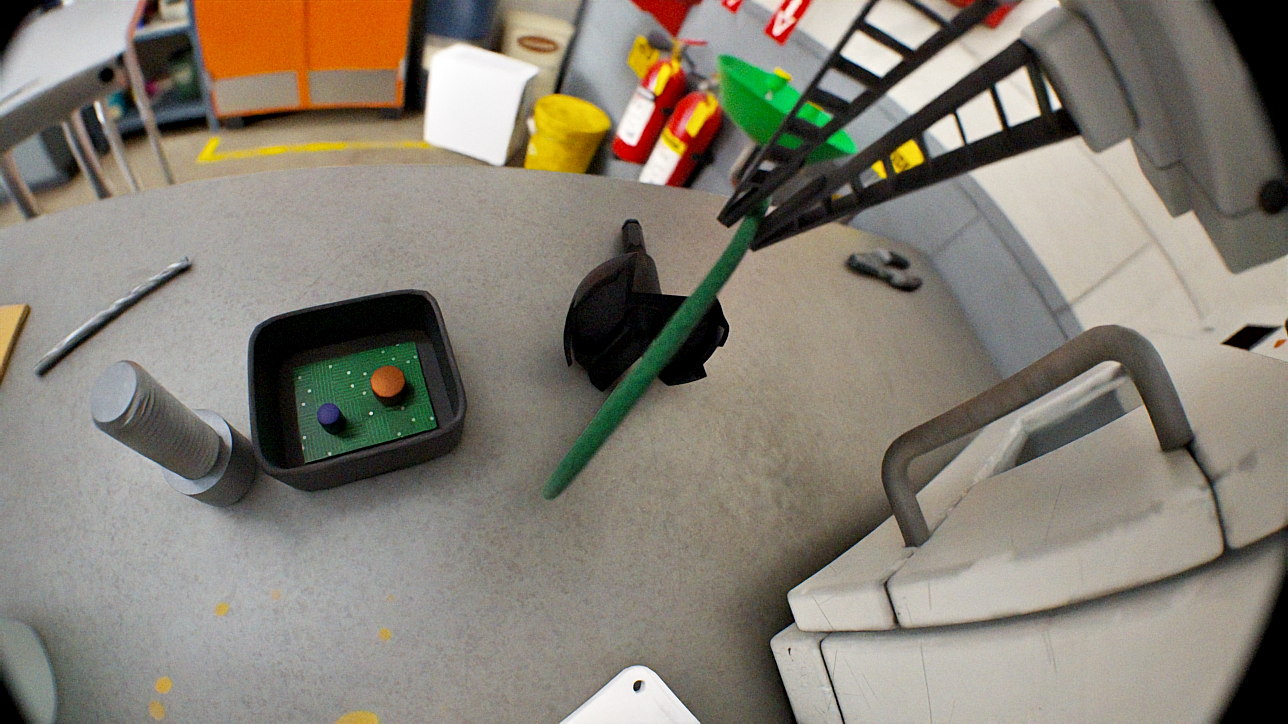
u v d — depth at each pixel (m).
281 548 0.100
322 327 0.129
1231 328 0.064
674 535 0.159
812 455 0.212
